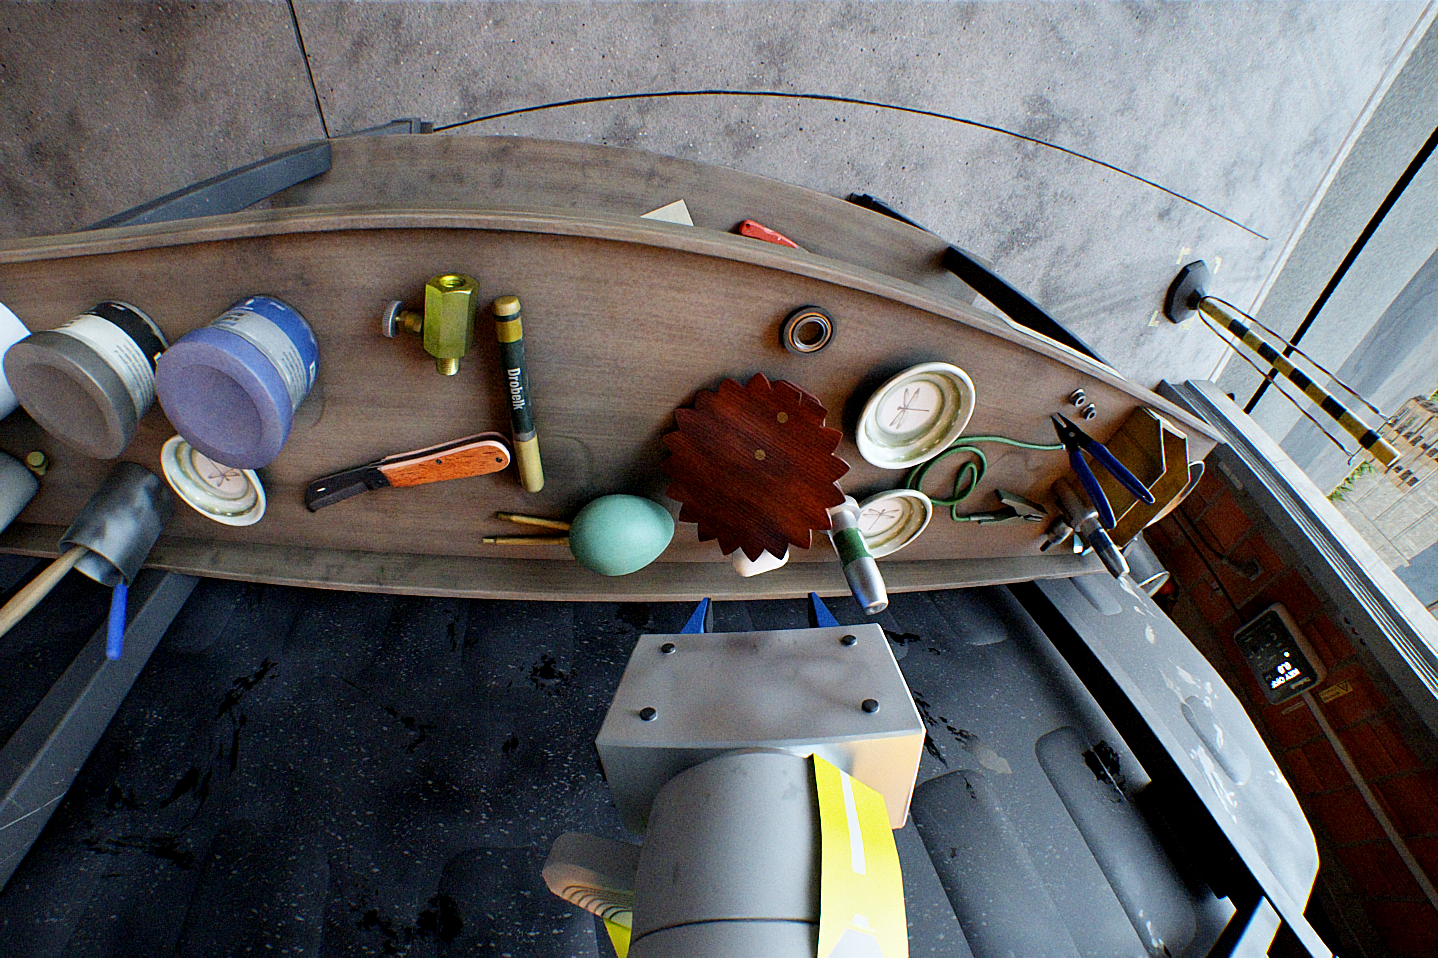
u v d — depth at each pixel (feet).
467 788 0.911
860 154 2.873
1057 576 1.909
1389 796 2.069
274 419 0.566
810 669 0.587
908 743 0.454
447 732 1.012
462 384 0.843
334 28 1.484
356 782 0.818
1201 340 4.696
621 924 0.434
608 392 0.931
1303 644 3.419
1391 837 1.908
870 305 0.874
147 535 0.704
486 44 1.896
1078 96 2.406
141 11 0.909
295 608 1.133
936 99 2.538
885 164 2.943
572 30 1.962
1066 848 0.975
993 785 1.167
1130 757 1.273
